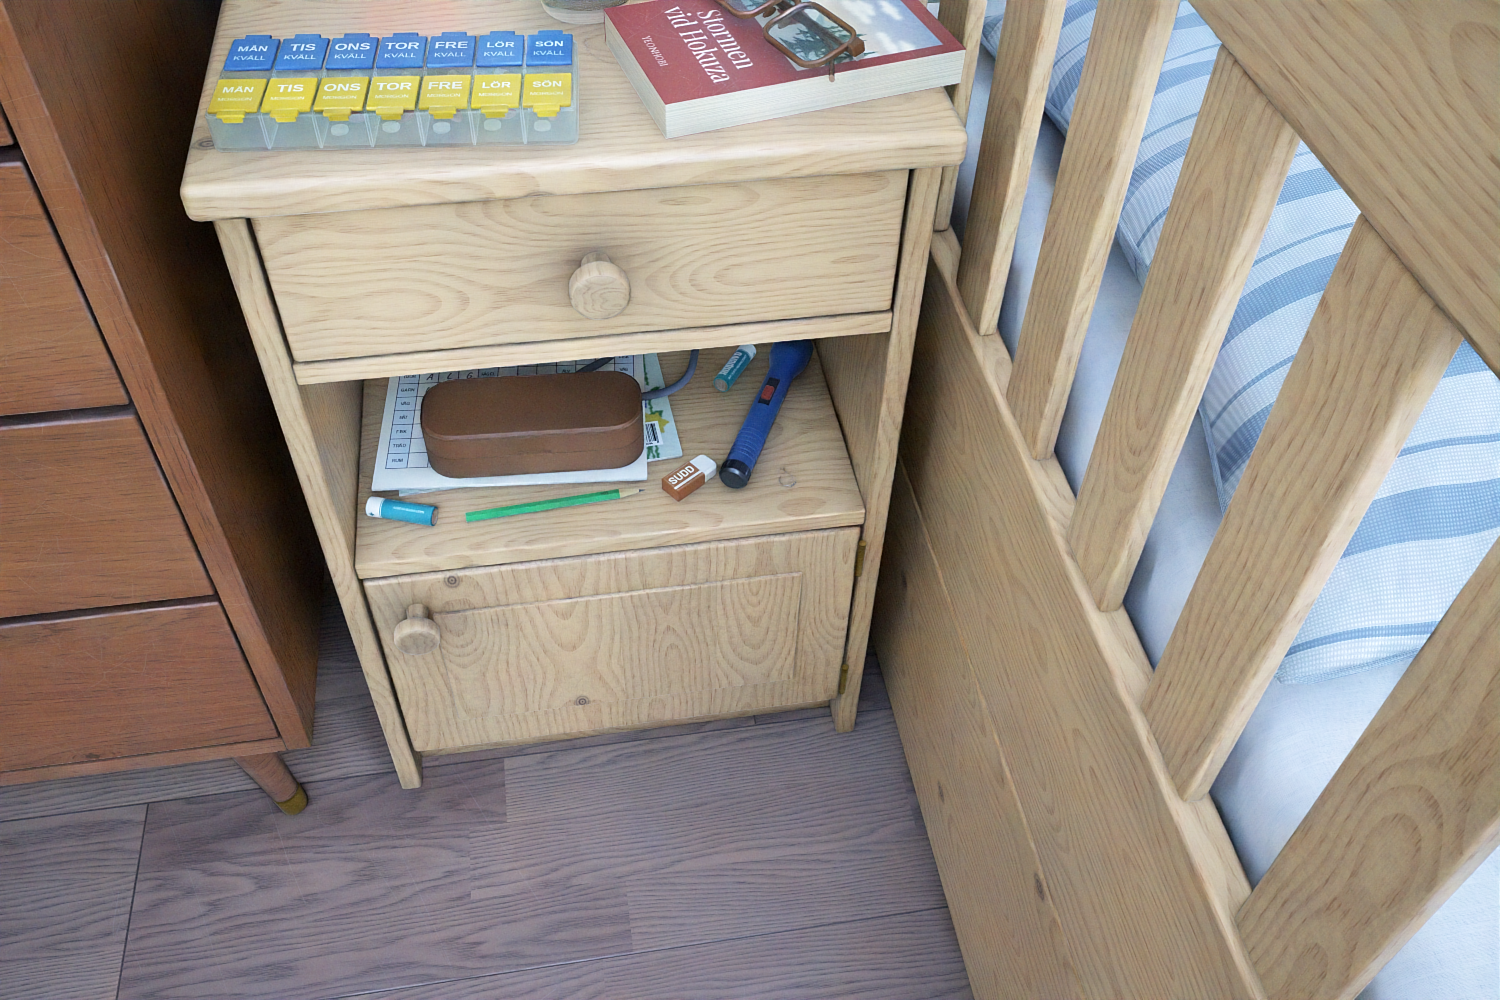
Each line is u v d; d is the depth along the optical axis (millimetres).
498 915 1044
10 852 1071
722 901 1056
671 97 683
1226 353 642
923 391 939
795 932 1040
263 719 927
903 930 1043
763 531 945
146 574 799
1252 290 644
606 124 702
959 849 972
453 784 1123
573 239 729
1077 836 722
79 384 685
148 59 733
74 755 922
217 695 898
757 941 1034
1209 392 650
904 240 770
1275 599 497
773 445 990
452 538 920
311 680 983
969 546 867
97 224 622
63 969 1006
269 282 730
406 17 777
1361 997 515
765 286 776
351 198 671
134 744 924
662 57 711
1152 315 575
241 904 1045
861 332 818
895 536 1069
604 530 928
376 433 989
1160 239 560
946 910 1055
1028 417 744
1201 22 802
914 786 1094
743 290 775
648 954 1025
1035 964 820
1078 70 823
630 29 731
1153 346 577
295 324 740
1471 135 359
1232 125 492
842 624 1043
